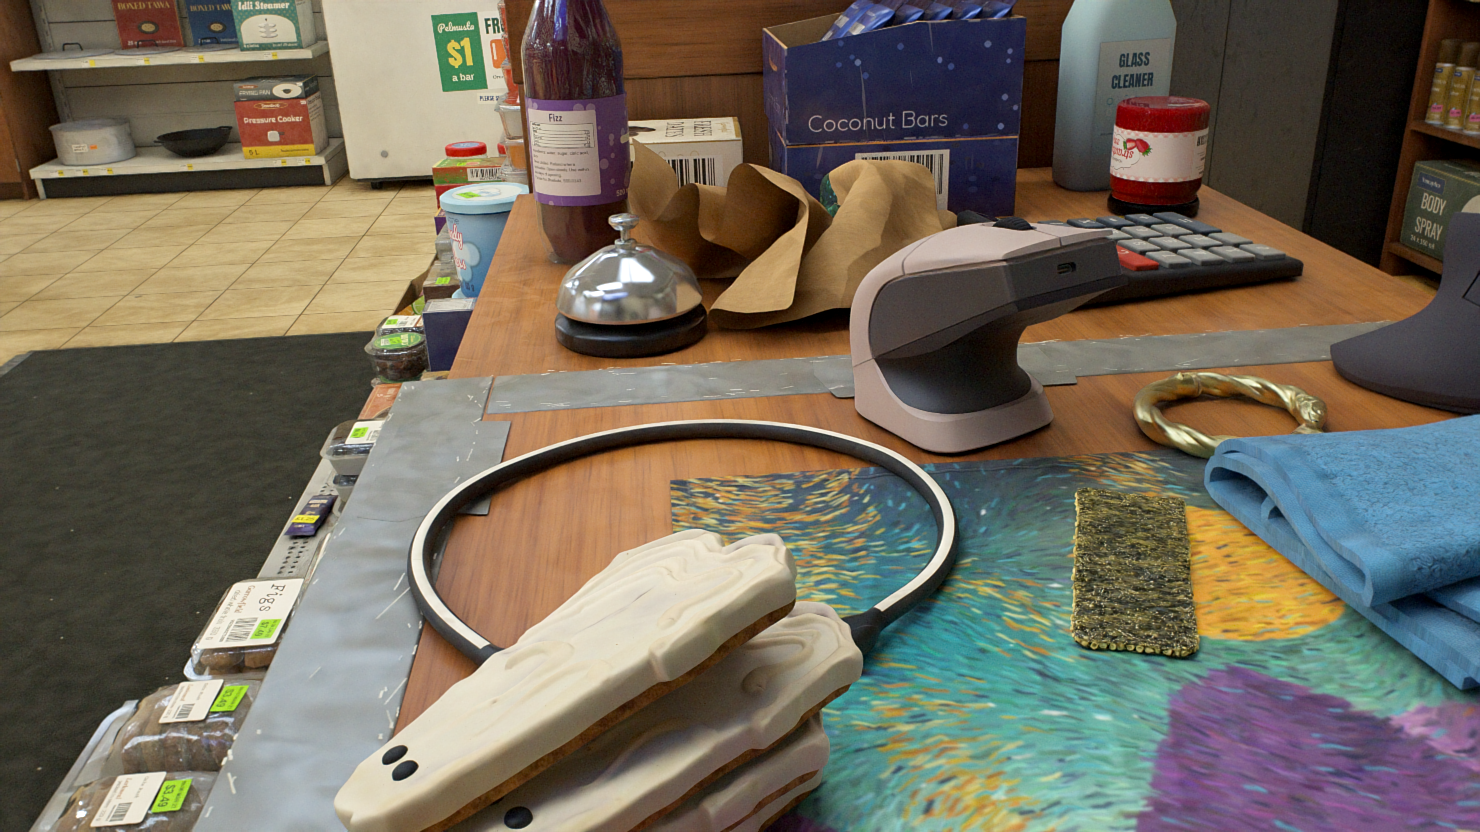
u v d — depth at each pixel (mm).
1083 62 916
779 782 264
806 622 290
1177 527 398
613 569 294
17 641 1937
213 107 5402
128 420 2782
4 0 4975
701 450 475
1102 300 687
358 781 239
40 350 3270
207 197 5014
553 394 532
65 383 3020
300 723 321
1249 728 307
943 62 837
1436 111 2328
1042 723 311
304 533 1576
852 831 277
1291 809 280
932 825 278
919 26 826
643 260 642
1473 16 2303
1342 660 332
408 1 4707
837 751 304
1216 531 401
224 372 3057
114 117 5379
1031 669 333
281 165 5086
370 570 395
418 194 4938
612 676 241
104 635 1946
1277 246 794
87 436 2703
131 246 4297
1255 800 283
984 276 418
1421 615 330
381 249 4148
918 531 407
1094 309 687
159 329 3413
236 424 2740
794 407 512
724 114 1008
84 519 2327
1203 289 715
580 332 641
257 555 2174
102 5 5195
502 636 358
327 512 1629
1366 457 372
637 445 481
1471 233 476
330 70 5384
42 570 2148
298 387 2943
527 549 406
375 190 5036
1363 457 372
